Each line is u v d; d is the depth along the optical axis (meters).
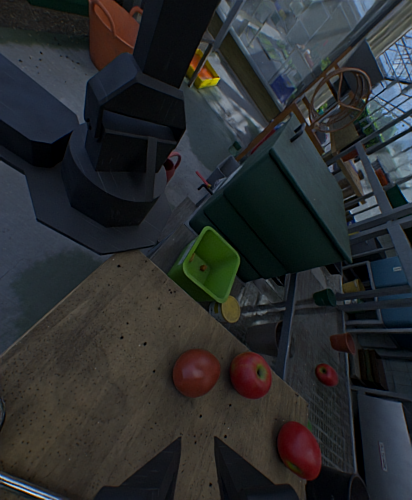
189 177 1.588
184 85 2.056
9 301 0.701
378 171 1.069
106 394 0.221
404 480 1.270
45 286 0.779
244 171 0.576
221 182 1.096
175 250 0.695
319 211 0.549
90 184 0.214
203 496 0.247
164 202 0.360
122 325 0.255
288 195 0.542
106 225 0.270
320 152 1.589
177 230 0.732
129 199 0.232
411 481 1.250
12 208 0.796
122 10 1.300
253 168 0.538
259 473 0.089
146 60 0.146
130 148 0.207
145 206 0.260
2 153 0.228
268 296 1.723
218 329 0.352
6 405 0.174
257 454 0.316
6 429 0.170
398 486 1.270
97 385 0.218
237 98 2.962
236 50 3.114
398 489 1.263
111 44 1.196
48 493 0.162
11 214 0.788
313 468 0.295
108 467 0.202
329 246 0.591
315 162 0.750
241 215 0.657
